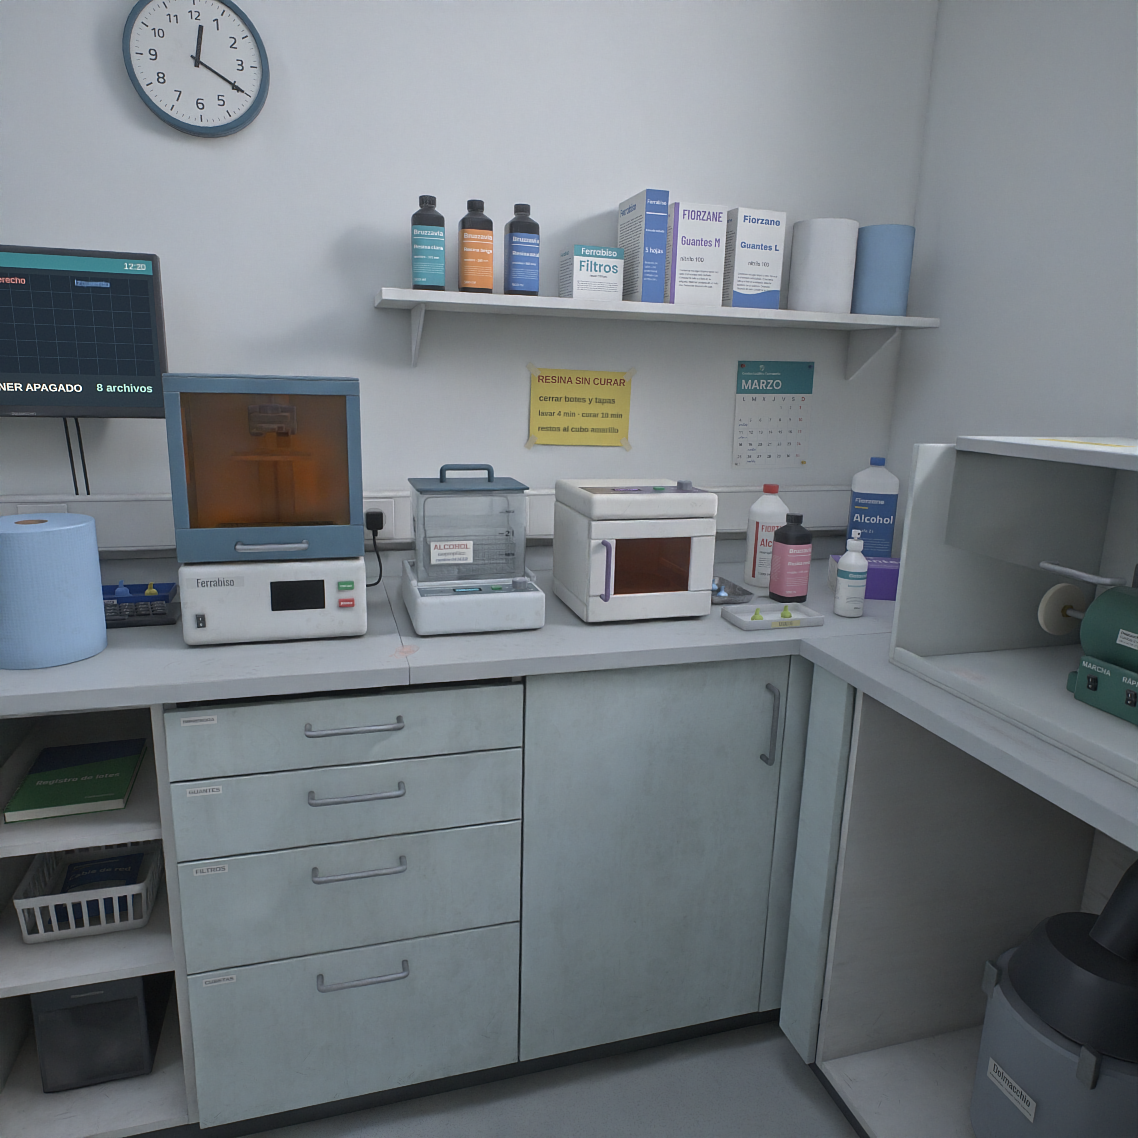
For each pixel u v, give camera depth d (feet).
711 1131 4.999
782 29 6.066
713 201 6.206
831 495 6.872
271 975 4.462
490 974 4.852
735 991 5.413
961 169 6.199
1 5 4.770
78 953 4.476
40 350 4.933
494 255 5.847
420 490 4.750
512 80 5.627
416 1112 5.075
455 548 4.889
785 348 6.638
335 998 4.601
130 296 5.003
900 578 4.380
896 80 6.401
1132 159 4.910
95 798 4.412
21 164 4.962
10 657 4.030
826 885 4.823
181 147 5.173
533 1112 5.097
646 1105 5.167
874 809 4.720
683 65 5.924
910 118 6.503
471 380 5.995
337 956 4.547
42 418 5.286
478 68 5.551
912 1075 4.968
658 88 5.910
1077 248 5.286
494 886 4.728
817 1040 5.381
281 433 4.557
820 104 6.273
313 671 4.137
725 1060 5.526
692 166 6.103
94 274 4.925
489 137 5.666
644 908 5.059
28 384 4.955
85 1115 4.557
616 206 6.011
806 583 5.646
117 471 5.475
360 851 4.448
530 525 6.193
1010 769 3.405
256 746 4.162
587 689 4.617
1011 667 4.389
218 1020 4.433
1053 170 5.433
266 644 4.526
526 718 4.551
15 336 4.882
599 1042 5.190
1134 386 4.953
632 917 5.049
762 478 6.839
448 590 4.788
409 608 4.969
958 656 4.546
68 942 4.559
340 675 4.150
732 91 6.063
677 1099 5.216
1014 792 5.003
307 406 5.026
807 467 6.936
